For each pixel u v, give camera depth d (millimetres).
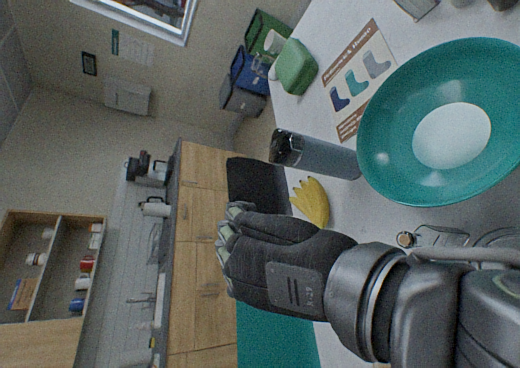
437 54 416
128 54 2500
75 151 2566
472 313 91
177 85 2894
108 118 2933
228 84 2666
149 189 2748
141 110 2976
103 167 2626
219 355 1796
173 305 1808
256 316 987
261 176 1405
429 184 438
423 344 105
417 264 121
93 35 2307
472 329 90
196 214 2247
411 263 123
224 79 2894
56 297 1947
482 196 389
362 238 574
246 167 1405
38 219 2019
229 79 2716
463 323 96
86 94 2864
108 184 2566
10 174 2199
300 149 487
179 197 2246
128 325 2083
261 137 2850
